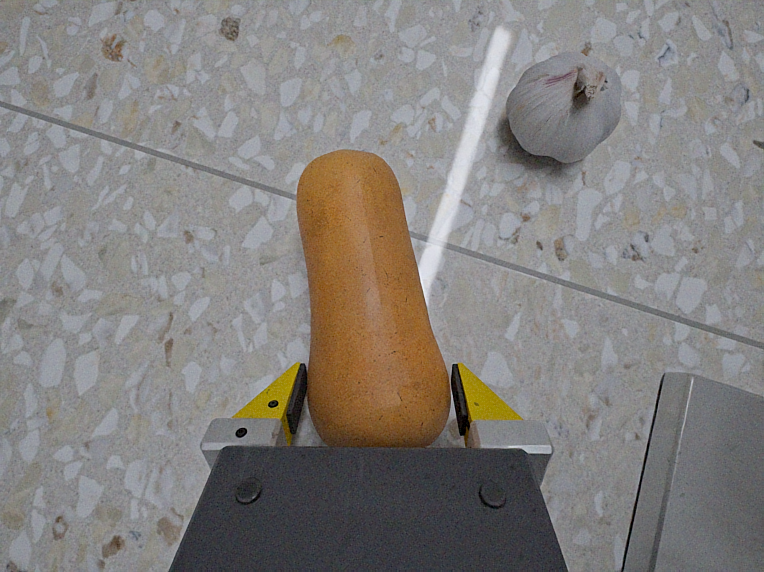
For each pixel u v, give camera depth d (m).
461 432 0.134
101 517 0.176
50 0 0.220
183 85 0.211
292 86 0.210
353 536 0.084
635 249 0.195
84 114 0.208
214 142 0.205
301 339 0.188
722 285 0.192
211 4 0.219
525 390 0.184
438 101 0.209
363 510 0.088
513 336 0.188
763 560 0.157
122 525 0.175
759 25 0.216
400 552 0.081
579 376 0.185
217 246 0.196
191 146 0.205
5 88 0.211
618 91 0.170
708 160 0.203
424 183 0.201
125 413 0.183
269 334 0.189
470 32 0.215
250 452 0.102
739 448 0.164
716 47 0.213
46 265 0.195
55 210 0.199
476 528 0.085
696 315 0.190
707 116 0.207
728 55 0.213
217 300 0.192
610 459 0.179
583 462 0.179
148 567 0.173
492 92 0.209
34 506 0.177
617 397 0.184
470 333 0.189
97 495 0.177
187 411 0.183
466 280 0.193
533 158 0.203
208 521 0.087
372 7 0.218
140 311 0.191
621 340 0.188
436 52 0.213
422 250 0.195
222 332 0.189
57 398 0.184
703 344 0.187
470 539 0.083
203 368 0.186
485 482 0.092
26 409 0.184
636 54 0.213
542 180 0.201
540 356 0.187
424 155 0.204
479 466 0.097
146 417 0.183
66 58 0.214
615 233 0.197
